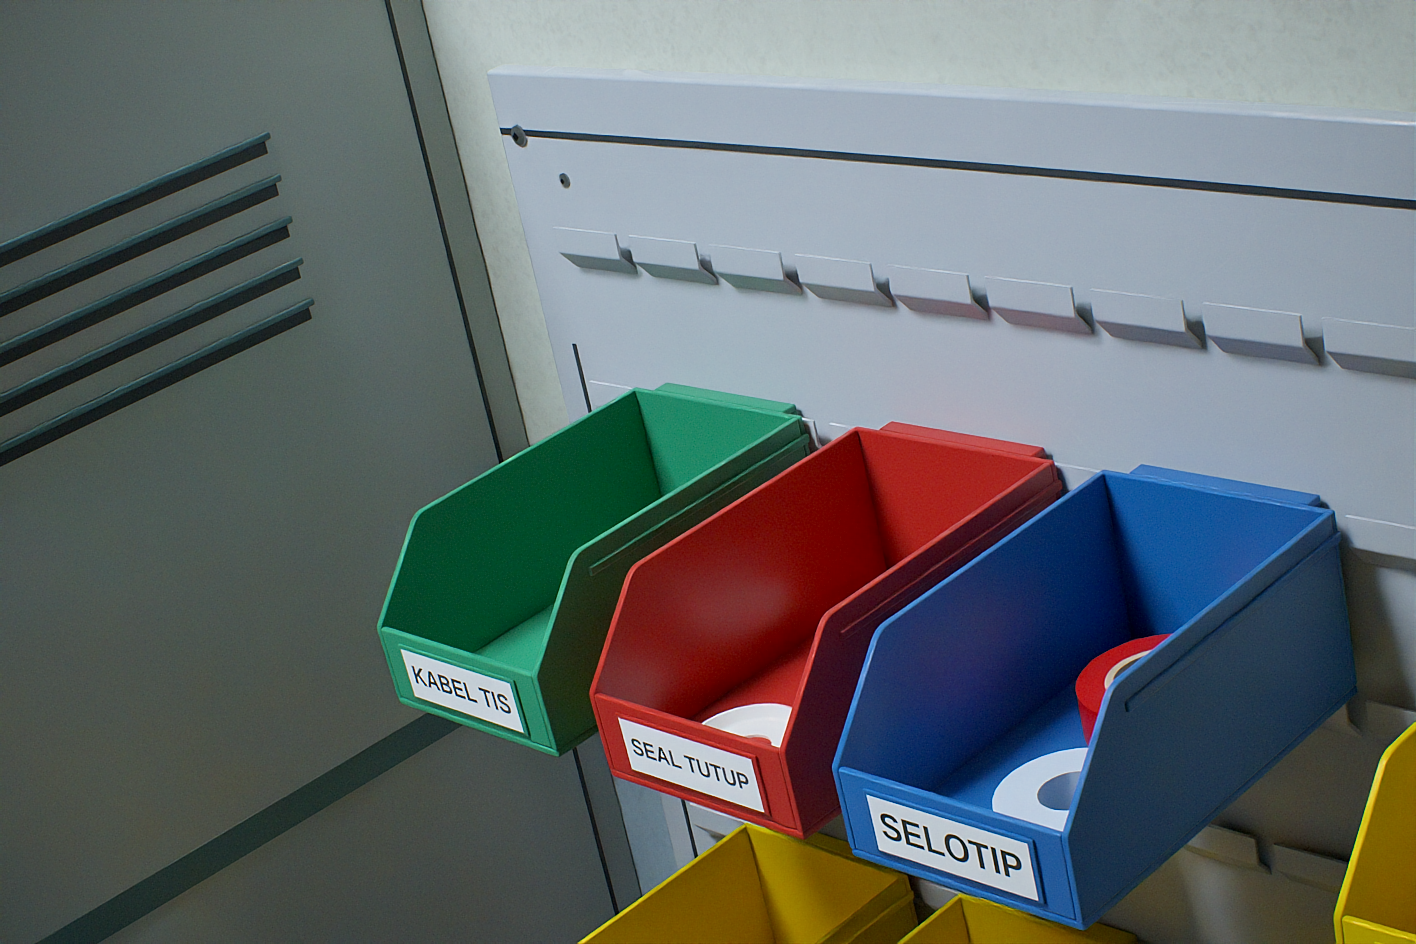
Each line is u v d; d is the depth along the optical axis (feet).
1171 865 3.483
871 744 2.986
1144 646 3.146
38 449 3.611
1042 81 3.139
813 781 3.054
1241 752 2.917
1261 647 2.914
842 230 3.443
